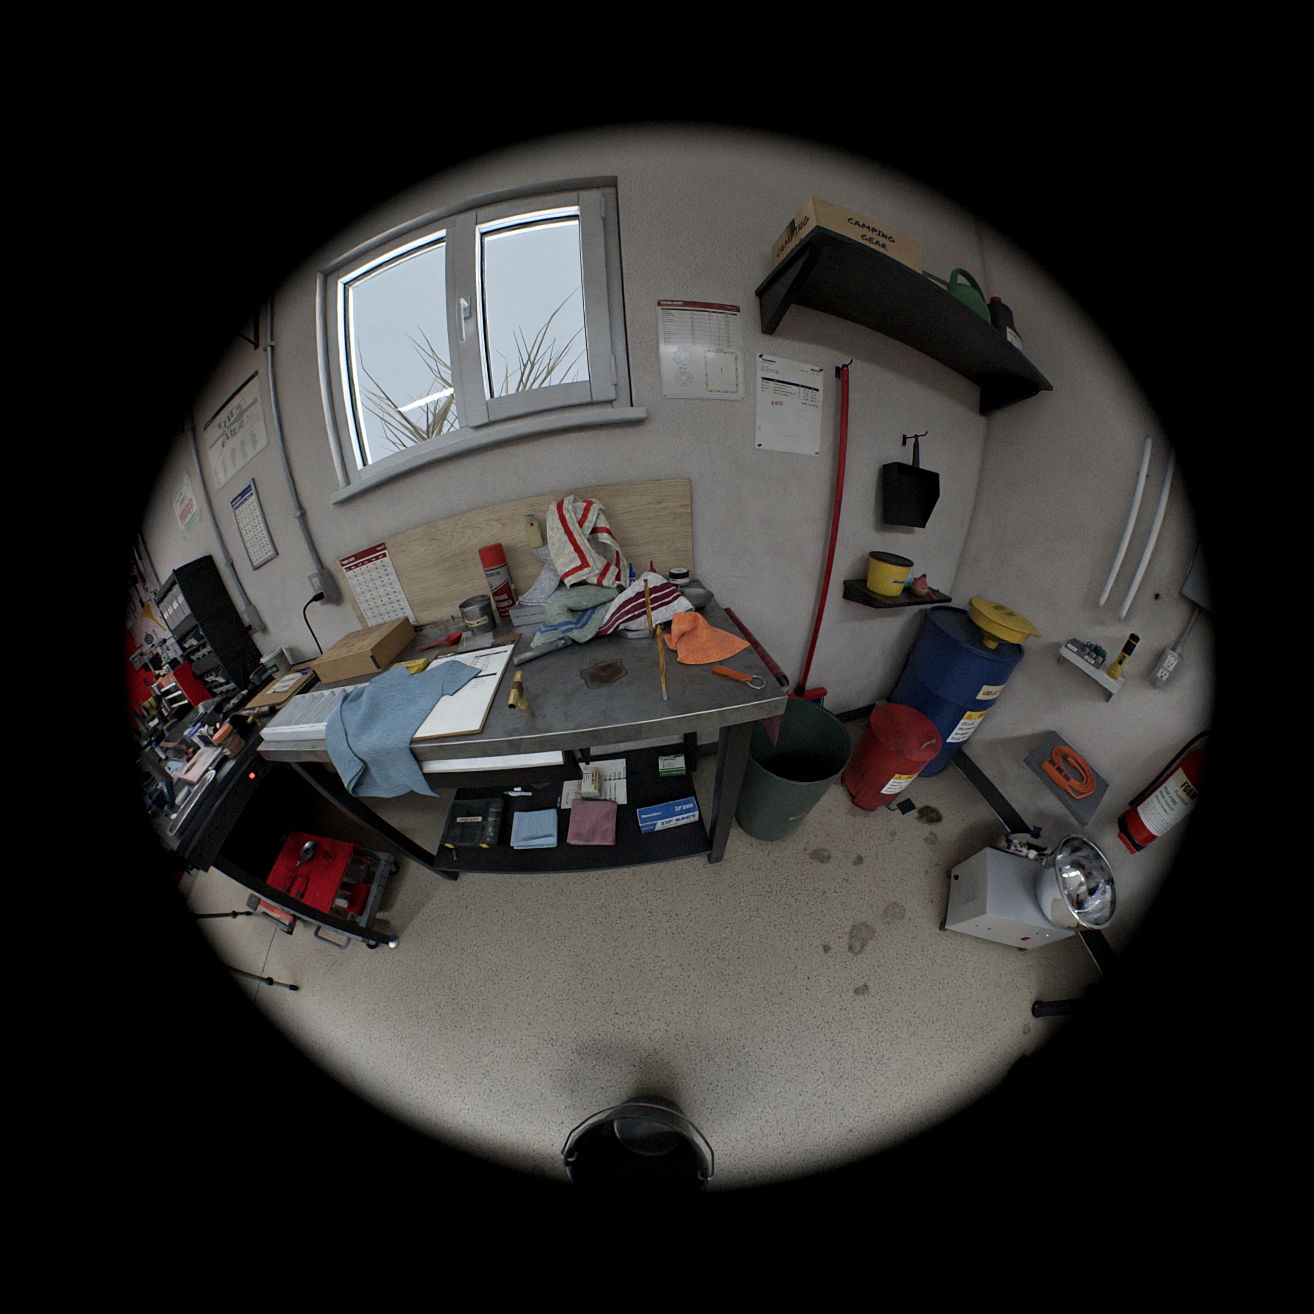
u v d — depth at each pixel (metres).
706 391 0.565
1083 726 0.463
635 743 1.235
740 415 0.611
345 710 0.364
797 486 0.740
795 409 0.608
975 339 0.294
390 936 0.553
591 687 0.455
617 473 0.660
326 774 0.444
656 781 1.074
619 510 0.697
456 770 0.385
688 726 0.407
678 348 0.492
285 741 0.321
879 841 0.891
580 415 0.536
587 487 0.649
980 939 0.442
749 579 0.892
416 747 0.350
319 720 0.363
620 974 0.610
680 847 0.847
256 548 0.422
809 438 0.659
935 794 0.993
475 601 0.657
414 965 0.500
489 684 0.469
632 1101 0.244
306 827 0.815
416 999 0.398
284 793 0.938
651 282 0.376
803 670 1.162
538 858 0.808
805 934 0.670
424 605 0.719
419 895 0.734
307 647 0.682
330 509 0.491
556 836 0.875
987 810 0.840
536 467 0.612
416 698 0.432
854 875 0.805
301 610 0.606
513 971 0.578
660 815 0.880
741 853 0.956
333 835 0.837
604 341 0.470
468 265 0.253
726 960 0.637
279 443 0.300
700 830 0.894
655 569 0.753
